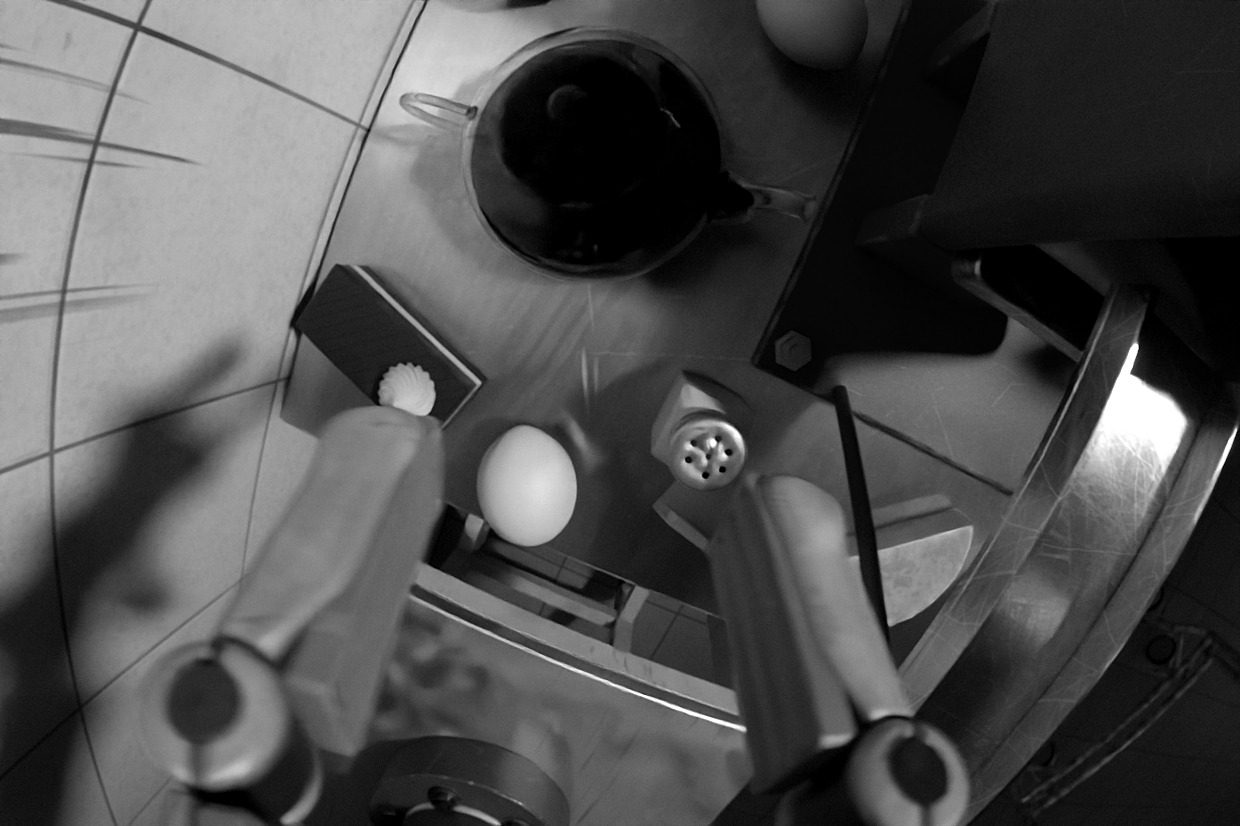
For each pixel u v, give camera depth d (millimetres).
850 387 340
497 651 379
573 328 361
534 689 384
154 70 169
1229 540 1109
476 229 352
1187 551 1133
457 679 388
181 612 350
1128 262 151
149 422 263
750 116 321
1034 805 1378
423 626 380
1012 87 171
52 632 212
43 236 153
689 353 358
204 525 353
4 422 160
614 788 402
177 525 320
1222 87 63
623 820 411
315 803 450
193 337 277
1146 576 153
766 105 319
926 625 387
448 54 327
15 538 177
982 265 211
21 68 105
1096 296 227
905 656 394
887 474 364
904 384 336
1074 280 227
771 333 337
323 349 335
